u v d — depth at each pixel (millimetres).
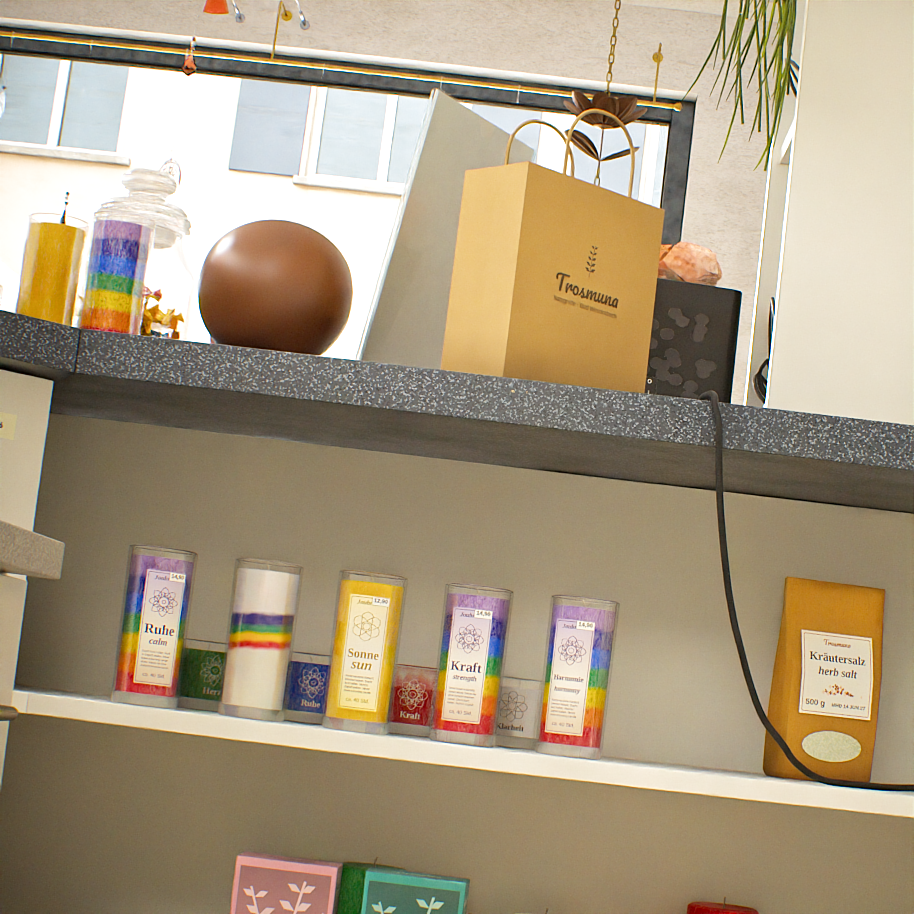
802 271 2019
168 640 1881
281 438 2183
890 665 2175
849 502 2169
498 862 2144
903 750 2166
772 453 1867
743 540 2186
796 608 2043
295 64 5206
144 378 1861
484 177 1960
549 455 2064
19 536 1460
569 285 1953
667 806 2154
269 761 2150
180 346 1865
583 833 2149
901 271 2021
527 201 1918
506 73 5381
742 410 1870
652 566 2181
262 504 2179
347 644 1881
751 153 5343
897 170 2032
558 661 1886
